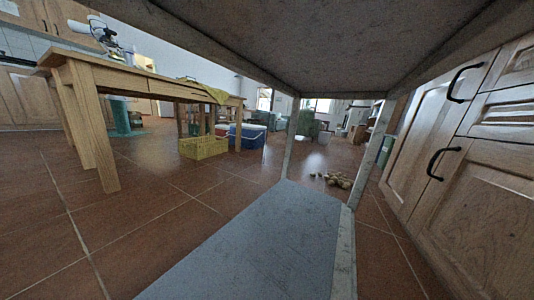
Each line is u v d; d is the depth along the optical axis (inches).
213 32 7.60
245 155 56.48
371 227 23.57
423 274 16.72
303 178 40.21
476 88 14.96
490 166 11.99
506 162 10.97
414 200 19.86
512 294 9.04
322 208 15.30
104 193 25.43
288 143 25.52
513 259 9.37
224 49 9.07
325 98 20.46
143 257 15.55
